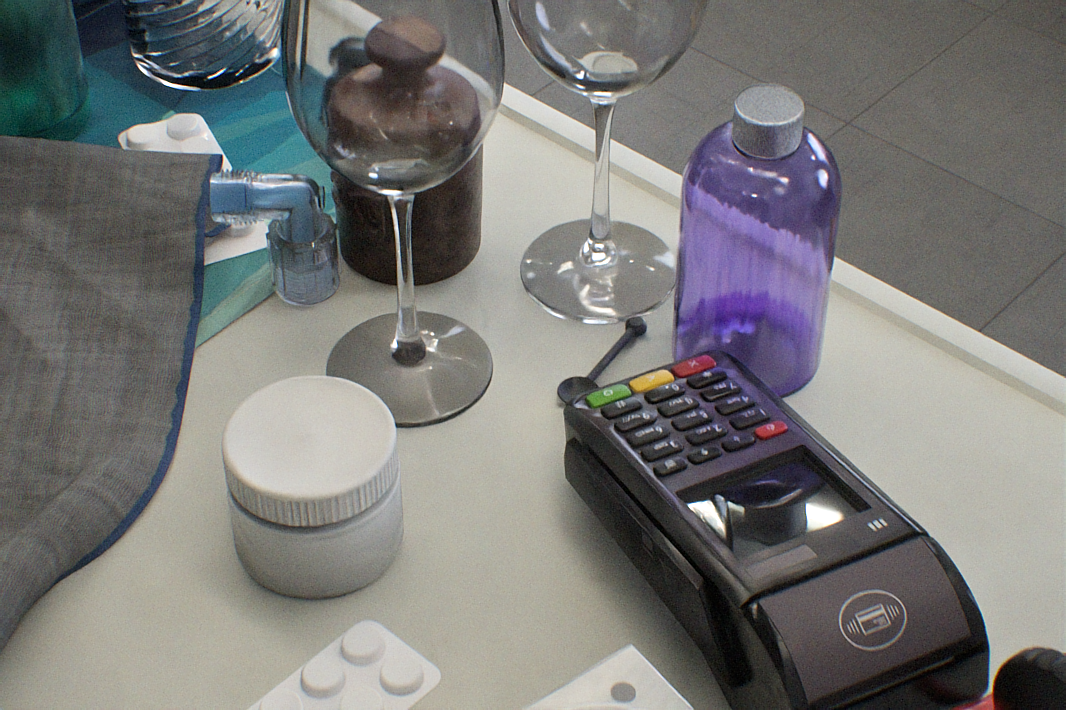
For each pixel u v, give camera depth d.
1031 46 2.606
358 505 0.725
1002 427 0.818
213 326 0.861
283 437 0.735
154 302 0.869
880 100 2.518
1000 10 2.668
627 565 0.763
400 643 0.735
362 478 0.719
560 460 0.804
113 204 0.908
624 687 0.615
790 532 0.706
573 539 0.773
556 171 0.943
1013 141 2.456
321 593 0.747
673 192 0.926
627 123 2.483
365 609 0.748
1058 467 0.801
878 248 2.306
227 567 0.763
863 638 0.669
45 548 0.739
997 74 2.560
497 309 0.871
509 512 0.783
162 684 0.722
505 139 0.961
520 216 0.918
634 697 0.612
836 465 0.730
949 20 2.651
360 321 0.865
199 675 0.725
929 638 0.676
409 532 0.776
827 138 2.460
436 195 0.848
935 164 2.422
